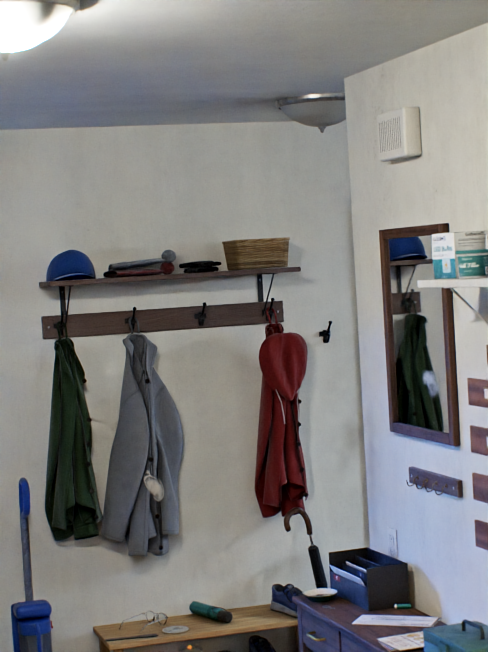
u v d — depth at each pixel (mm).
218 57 4083
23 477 5618
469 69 3853
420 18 3611
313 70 4476
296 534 6081
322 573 5947
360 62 4356
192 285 5925
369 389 4689
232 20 3483
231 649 6009
